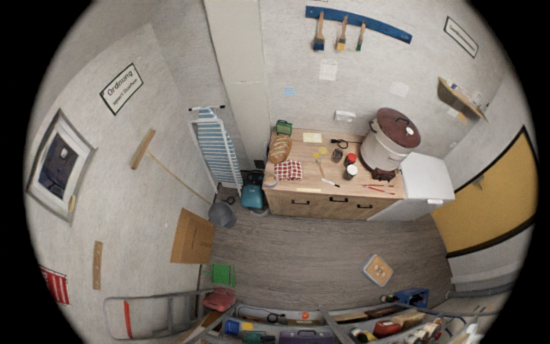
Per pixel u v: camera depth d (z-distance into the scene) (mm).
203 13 487
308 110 1135
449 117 788
